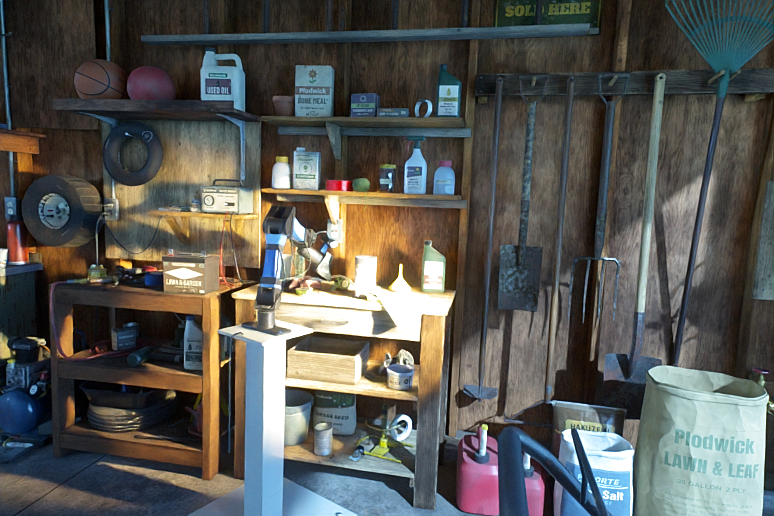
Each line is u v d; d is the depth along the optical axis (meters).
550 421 2.429
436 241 2.449
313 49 2.473
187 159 2.562
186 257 2.135
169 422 2.427
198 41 2.417
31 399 2.392
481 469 1.993
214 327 2.134
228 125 2.497
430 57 2.364
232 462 2.335
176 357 2.279
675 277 2.250
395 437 2.287
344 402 2.308
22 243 2.715
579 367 2.375
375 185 2.482
